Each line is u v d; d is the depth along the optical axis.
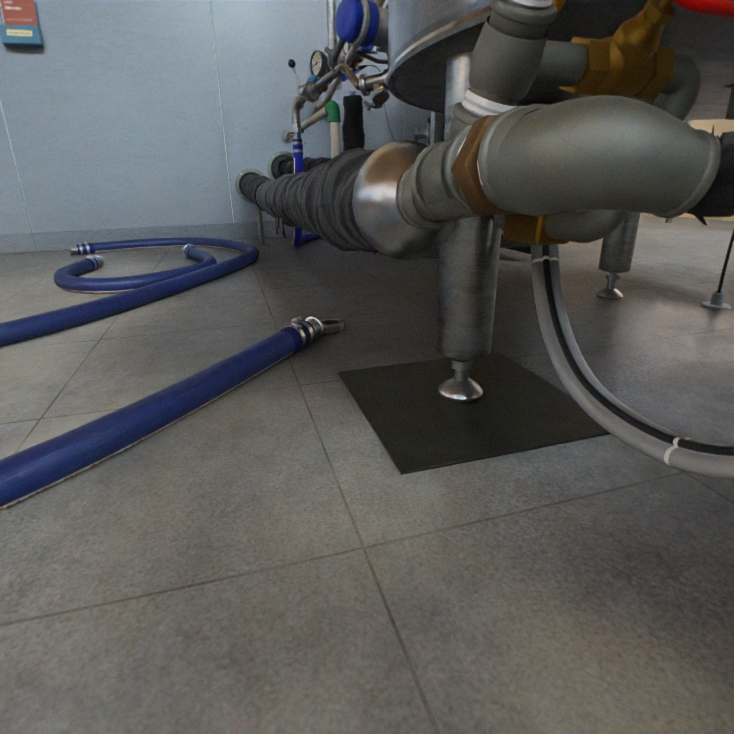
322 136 2.788
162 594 0.396
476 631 0.359
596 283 1.527
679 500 0.498
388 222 0.435
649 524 0.465
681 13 0.410
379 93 1.621
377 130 2.863
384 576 0.412
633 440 0.438
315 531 0.467
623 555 0.428
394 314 1.209
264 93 2.620
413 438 0.624
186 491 0.530
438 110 1.016
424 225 0.413
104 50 2.344
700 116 1.110
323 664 0.336
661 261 1.914
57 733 0.291
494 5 0.271
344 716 0.302
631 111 0.207
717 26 0.443
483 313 0.659
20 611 0.379
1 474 0.486
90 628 0.364
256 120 2.658
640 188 0.216
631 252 1.272
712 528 0.457
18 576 0.414
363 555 0.435
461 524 0.472
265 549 0.444
